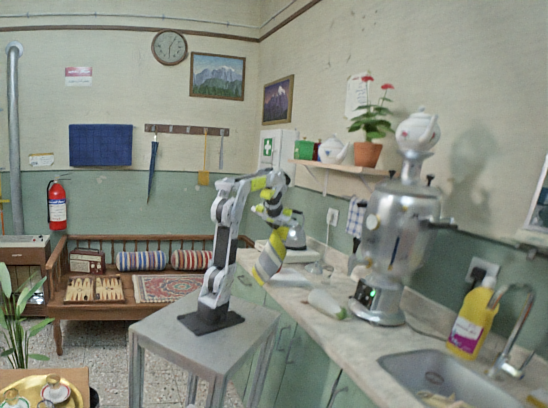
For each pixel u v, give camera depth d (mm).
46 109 2281
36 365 1990
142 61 2231
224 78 2302
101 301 2007
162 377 1940
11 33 2068
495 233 740
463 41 781
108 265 2659
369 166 1102
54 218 2397
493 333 733
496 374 666
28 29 2062
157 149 2458
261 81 2271
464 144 820
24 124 2299
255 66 2303
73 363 2040
